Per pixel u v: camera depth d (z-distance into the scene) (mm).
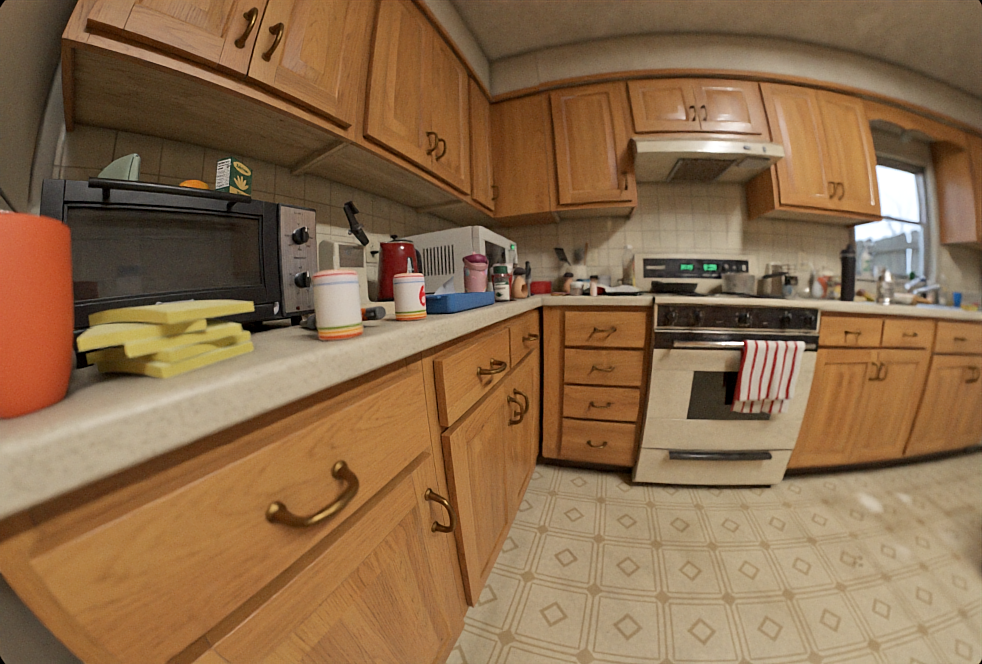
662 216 1418
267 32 282
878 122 601
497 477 693
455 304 513
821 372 739
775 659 261
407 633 301
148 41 124
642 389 1083
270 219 361
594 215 1535
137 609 52
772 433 829
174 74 191
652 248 1476
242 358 193
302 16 331
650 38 948
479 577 580
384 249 811
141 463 94
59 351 62
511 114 1353
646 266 1440
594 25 956
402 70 664
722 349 884
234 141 450
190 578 92
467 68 1055
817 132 727
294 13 315
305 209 423
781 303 761
